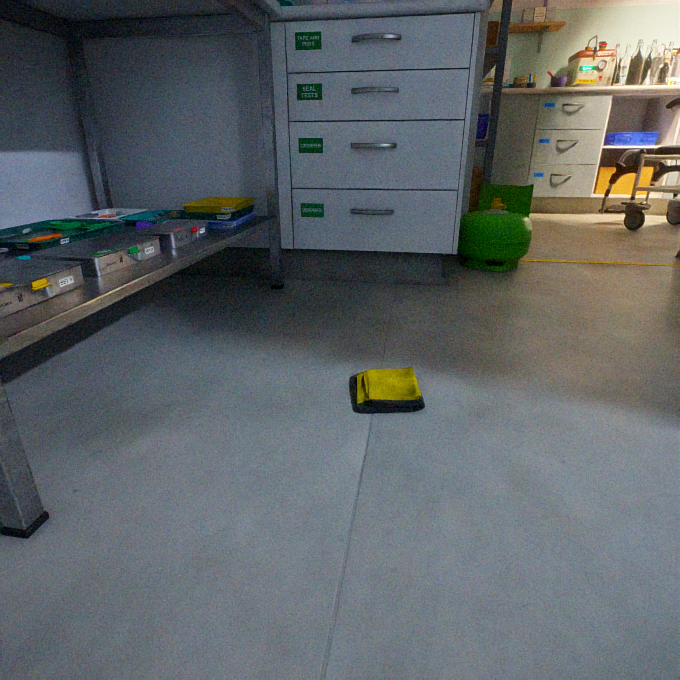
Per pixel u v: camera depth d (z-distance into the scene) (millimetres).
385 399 888
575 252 2256
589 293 1613
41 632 481
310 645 468
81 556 571
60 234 1158
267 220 1478
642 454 761
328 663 451
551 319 1366
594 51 3238
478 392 955
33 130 1416
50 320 615
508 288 1672
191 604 510
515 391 959
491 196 1992
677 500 661
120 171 1700
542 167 3448
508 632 480
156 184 1696
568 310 1442
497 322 1343
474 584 533
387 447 779
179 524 619
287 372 1042
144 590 526
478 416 869
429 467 730
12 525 593
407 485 691
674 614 499
